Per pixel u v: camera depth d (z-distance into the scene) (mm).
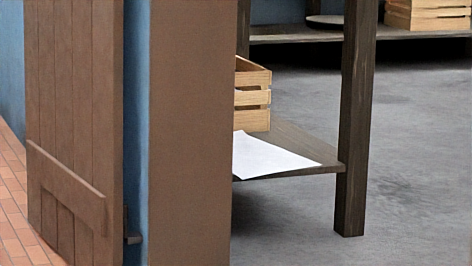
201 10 2253
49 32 2634
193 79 2285
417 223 3115
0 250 2789
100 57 2325
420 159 3850
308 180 3535
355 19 2814
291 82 5270
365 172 2941
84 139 2472
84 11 2390
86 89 2427
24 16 2814
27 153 2861
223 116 2335
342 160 2942
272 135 3243
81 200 2492
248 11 3683
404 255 2841
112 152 2314
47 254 2770
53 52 2620
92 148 2431
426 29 5724
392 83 5323
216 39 2283
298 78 5384
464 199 3370
